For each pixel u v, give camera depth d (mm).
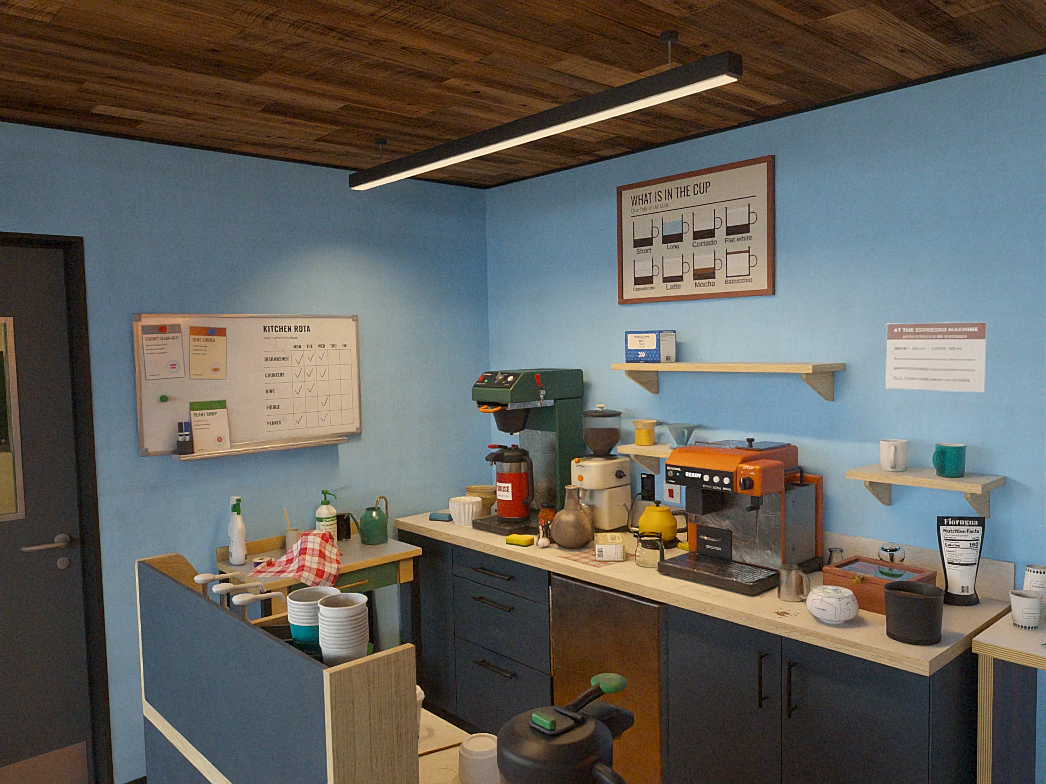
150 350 3068
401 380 3851
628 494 3435
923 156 2563
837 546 2839
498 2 1899
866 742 2171
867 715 2164
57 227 2861
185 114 2759
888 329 2673
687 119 2947
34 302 2957
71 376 3032
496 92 2581
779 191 2938
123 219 3005
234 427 3297
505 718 3305
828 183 2799
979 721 2173
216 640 1535
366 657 1265
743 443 2931
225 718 1525
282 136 3063
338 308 3615
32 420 2965
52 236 2849
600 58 2299
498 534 3447
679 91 2087
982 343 2465
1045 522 2372
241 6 1890
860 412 2764
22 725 2975
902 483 2473
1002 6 1991
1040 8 2013
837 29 2124
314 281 3532
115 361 3003
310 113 2768
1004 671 2202
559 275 3796
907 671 2078
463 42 2143
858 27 2113
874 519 2750
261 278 3370
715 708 2529
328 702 1214
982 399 2478
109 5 1870
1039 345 2356
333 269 3592
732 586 2586
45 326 2983
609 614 2840
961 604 2415
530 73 2410
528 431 3677
